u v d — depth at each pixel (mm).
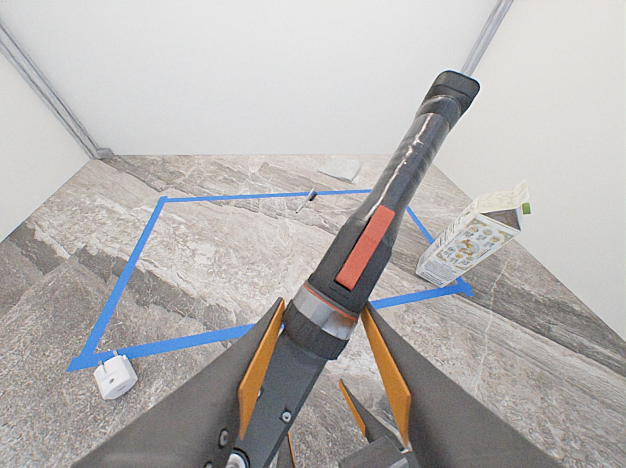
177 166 687
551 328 425
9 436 256
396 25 576
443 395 52
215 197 599
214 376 58
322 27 551
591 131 444
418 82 703
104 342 332
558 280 514
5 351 312
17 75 487
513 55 572
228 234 510
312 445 277
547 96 509
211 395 52
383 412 307
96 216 508
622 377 374
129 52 518
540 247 546
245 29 526
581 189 465
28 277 391
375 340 84
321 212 601
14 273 393
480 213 324
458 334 398
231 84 608
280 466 186
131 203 550
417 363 64
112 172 632
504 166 616
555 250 517
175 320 365
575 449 300
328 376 331
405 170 111
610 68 413
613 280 430
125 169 648
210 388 54
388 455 130
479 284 482
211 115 661
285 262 471
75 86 548
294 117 714
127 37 498
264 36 543
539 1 510
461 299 451
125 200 555
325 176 735
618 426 324
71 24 467
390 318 406
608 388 359
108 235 473
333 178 732
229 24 514
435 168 862
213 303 392
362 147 858
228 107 653
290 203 615
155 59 537
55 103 545
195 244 480
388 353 70
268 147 780
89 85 551
